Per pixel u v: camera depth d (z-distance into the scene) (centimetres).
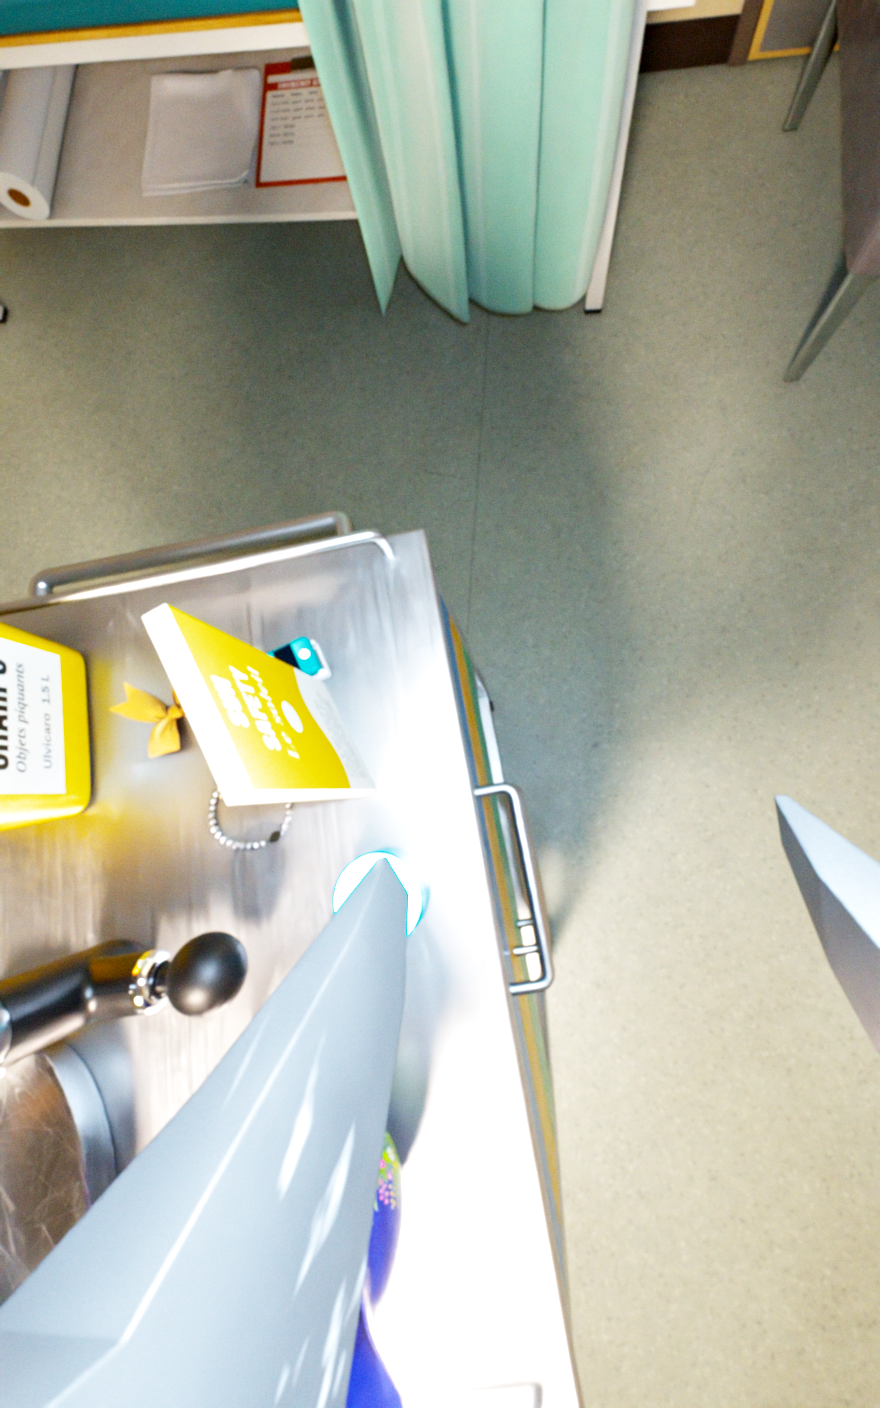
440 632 48.1
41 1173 44.0
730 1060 118.8
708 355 146.4
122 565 57.7
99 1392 5.0
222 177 141.3
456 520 146.9
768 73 158.1
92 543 158.1
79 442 164.2
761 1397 109.3
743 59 158.2
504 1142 40.9
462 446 150.4
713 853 125.7
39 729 44.7
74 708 48.7
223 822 47.4
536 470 146.7
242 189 141.4
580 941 125.7
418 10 74.9
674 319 149.3
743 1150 116.0
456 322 156.9
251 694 31.8
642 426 145.3
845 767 125.7
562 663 137.0
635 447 144.5
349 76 90.9
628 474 143.5
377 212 107.6
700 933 123.3
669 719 131.7
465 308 116.6
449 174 92.1
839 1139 114.6
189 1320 5.8
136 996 38.9
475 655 139.9
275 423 158.2
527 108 83.4
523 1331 39.0
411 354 156.9
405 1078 42.3
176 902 46.6
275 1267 6.7
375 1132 8.6
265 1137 6.8
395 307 160.0
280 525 56.3
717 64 160.2
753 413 142.4
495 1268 39.8
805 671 130.2
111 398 165.5
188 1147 6.6
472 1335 39.3
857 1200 112.7
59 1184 43.7
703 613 135.1
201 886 46.6
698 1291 113.1
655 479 142.4
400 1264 40.5
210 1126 6.7
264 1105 6.9
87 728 49.8
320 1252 7.4
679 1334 112.3
